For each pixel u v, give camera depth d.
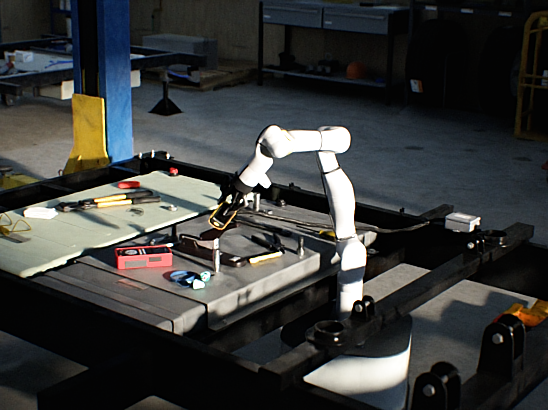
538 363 2.713
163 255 3.349
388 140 7.882
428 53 8.637
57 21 12.667
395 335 3.510
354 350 3.382
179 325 2.968
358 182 6.629
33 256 3.452
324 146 3.249
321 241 3.658
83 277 3.259
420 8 8.784
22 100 9.174
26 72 7.775
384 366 3.359
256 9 10.670
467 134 8.163
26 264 3.363
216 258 3.307
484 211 6.040
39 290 3.077
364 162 7.167
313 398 2.472
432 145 7.744
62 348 3.063
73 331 3.009
